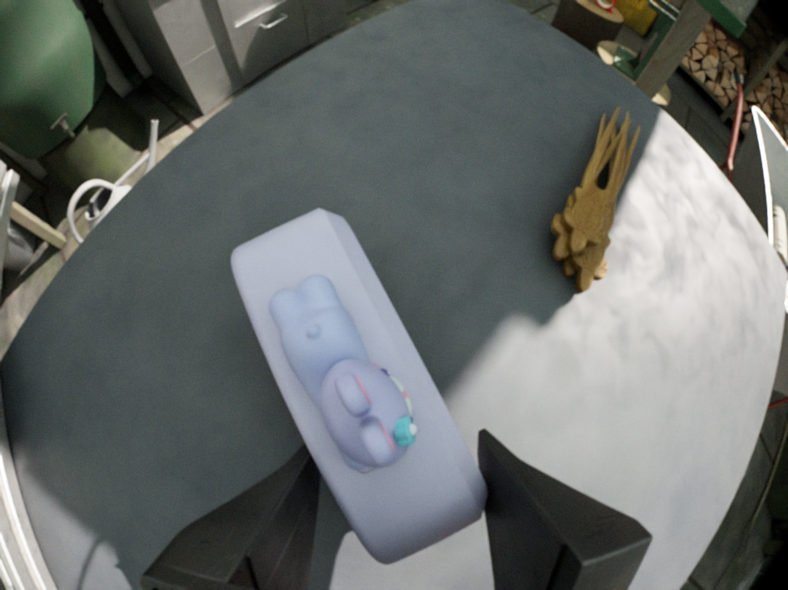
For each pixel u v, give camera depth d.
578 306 0.192
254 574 0.058
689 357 0.179
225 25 0.933
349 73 0.248
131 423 0.172
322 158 0.222
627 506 0.153
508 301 0.193
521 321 0.190
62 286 0.198
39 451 0.161
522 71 0.253
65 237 1.060
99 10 0.795
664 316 0.189
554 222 0.190
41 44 0.497
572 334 0.187
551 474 0.164
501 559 0.084
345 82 0.244
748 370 0.172
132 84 1.200
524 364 0.183
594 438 0.168
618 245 0.204
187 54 0.929
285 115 0.234
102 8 0.809
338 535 0.157
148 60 1.184
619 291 0.194
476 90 0.243
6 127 0.579
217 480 0.165
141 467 0.165
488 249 0.202
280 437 0.173
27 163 1.031
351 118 0.232
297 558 0.085
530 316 0.190
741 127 1.194
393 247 0.203
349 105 0.236
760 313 0.186
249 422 0.175
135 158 1.146
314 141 0.226
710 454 0.156
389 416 0.075
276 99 0.240
